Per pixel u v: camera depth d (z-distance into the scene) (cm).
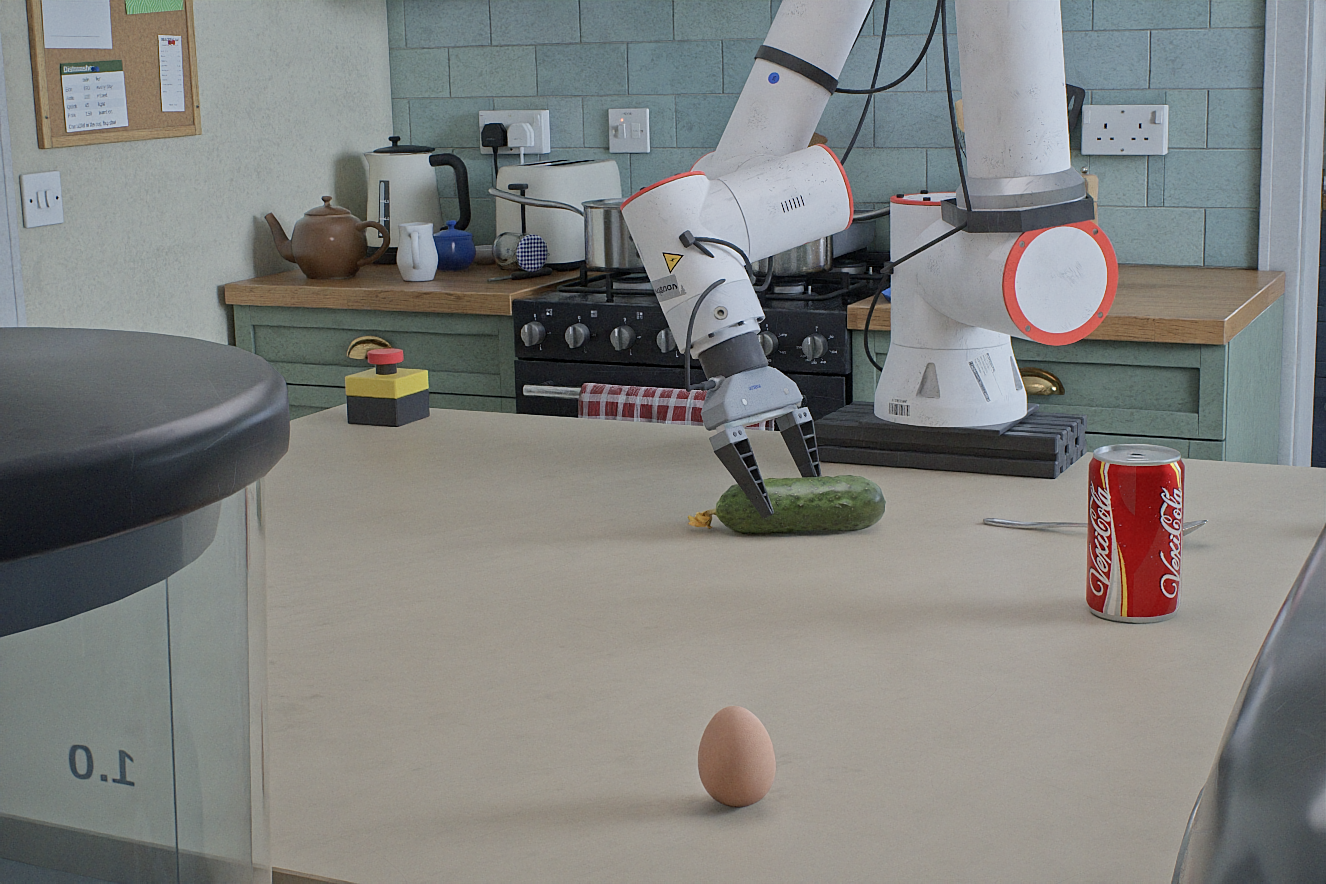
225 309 358.7
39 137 311.7
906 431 188.8
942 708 122.1
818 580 151.5
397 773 113.6
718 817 106.0
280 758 116.4
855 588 149.1
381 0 398.0
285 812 108.2
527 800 109.0
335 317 348.0
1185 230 340.2
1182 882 20.2
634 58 378.4
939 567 154.3
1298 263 332.2
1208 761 112.0
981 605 143.8
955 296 178.5
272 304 350.9
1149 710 120.7
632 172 383.4
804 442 168.6
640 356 321.5
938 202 183.1
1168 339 283.9
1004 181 170.5
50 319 317.5
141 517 24.6
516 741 118.3
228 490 26.2
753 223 166.2
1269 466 186.3
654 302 321.0
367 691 128.2
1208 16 331.5
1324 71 341.6
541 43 386.3
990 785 109.4
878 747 115.7
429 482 189.0
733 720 105.6
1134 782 109.2
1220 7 330.3
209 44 349.5
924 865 99.1
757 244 167.3
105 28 323.0
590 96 384.2
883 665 130.7
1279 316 330.0
